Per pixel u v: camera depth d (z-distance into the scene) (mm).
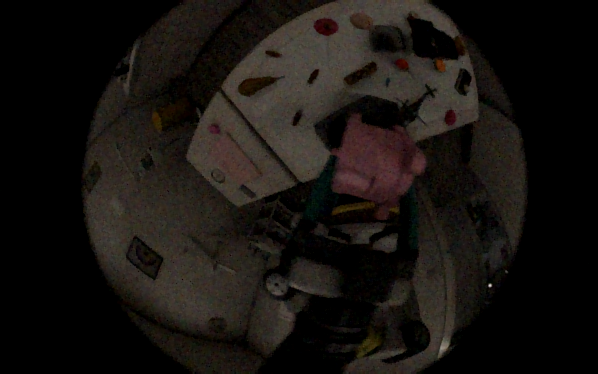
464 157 747
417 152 100
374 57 228
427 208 925
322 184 133
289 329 760
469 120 190
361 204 469
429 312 283
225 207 1504
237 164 652
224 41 517
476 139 425
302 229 107
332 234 534
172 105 748
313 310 65
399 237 114
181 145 1106
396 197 138
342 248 89
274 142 534
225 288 1029
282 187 733
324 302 66
